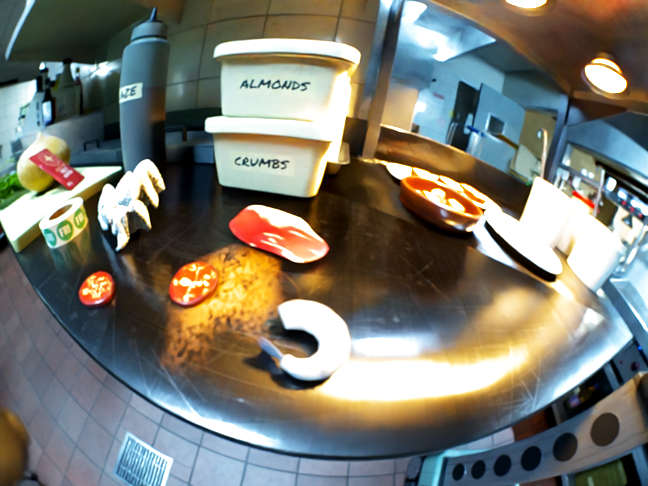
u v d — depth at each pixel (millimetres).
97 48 266
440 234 249
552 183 1356
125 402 472
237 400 76
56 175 132
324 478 470
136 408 480
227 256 158
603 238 171
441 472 333
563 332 119
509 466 156
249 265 155
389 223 247
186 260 144
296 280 151
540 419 513
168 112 494
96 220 154
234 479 396
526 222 368
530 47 220
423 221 271
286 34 385
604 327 112
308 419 75
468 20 254
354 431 72
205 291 120
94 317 77
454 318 138
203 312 113
